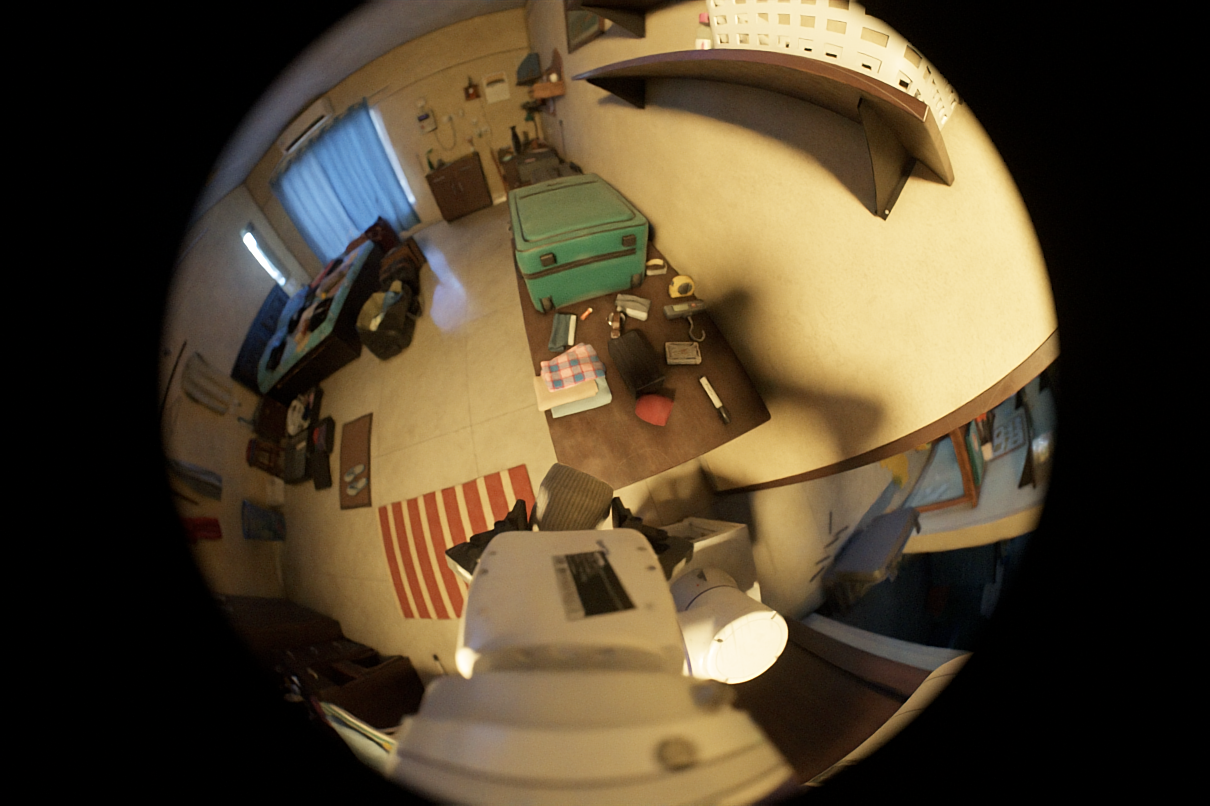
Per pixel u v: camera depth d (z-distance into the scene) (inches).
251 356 33.38
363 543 36.97
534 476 47.32
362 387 58.09
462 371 58.90
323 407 55.04
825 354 15.03
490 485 46.00
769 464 25.81
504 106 66.22
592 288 28.04
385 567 35.17
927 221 3.75
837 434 15.21
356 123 30.90
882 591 24.80
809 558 35.45
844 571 25.32
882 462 42.07
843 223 9.38
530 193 27.05
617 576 3.69
